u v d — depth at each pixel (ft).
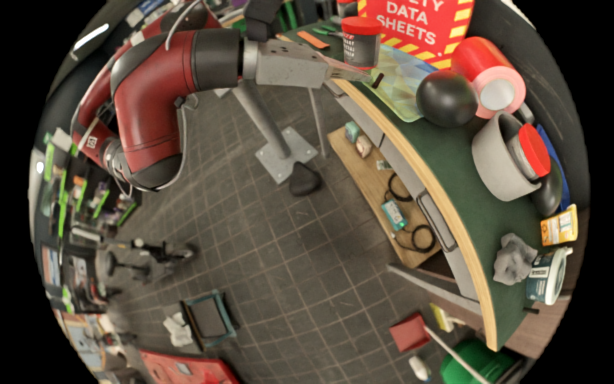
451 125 0.549
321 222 3.455
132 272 3.112
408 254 2.364
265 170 4.107
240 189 4.099
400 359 2.187
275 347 2.779
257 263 3.447
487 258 0.447
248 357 2.755
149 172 0.463
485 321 0.397
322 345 2.654
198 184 4.480
